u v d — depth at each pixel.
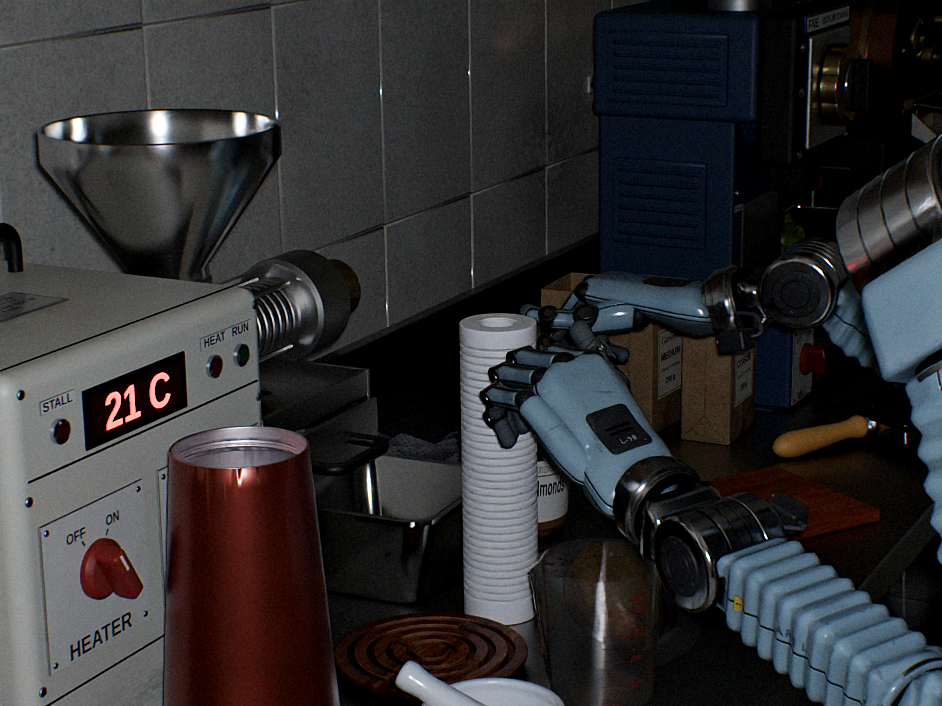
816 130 2.226
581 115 2.552
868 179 2.729
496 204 2.362
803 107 2.200
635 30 2.249
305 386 1.504
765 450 2.030
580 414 1.383
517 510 1.578
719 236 2.267
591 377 1.407
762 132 2.203
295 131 1.951
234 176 1.294
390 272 2.152
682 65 2.225
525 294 2.415
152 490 1.192
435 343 2.220
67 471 1.117
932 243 1.120
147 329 1.177
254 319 1.270
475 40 2.269
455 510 1.625
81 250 1.676
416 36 2.146
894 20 2.693
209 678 1.116
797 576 1.225
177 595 1.122
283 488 1.103
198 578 1.108
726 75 2.206
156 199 1.284
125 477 1.166
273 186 1.927
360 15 2.037
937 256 1.113
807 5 2.262
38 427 1.091
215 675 1.115
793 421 2.126
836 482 1.929
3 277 1.306
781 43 2.169
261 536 1.100
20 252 1.319
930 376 1.114
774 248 2.390
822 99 2.216
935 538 3.101
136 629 1.193
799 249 1.675
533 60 2.409
